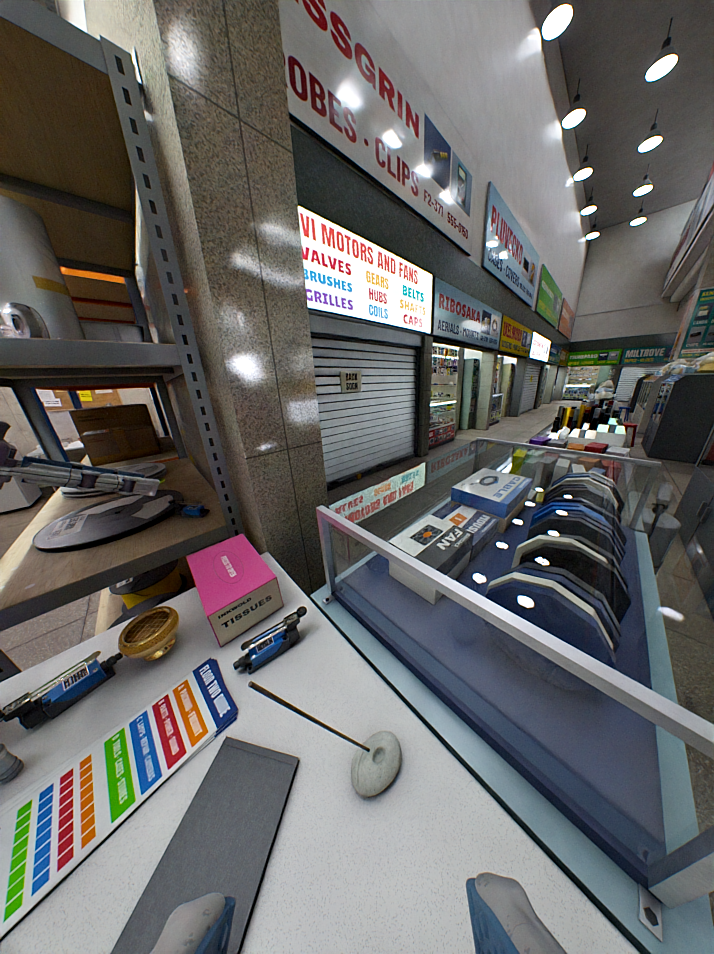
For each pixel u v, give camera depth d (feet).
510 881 0.166
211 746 0.850
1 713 0.824
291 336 1.703
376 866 0.612
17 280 1.465
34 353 1.158
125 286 3.669
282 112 1.338
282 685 1.039
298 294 1.667
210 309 1.386
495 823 0.670
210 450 1.842
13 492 9.064
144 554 1.694
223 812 0.690
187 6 0.985
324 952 0.505
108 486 0.996
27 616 1.326
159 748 0.834
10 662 1.305
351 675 1.072
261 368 1.609
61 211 2.064
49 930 0.523
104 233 2.413
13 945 0.504
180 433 4.065
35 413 2.907
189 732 0.878
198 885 0.574
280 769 0.777
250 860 0.610
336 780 0.767
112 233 2.425
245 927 0.524
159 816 0.695
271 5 1.179
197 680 1.048
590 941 0.500
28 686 1.029
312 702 0.978
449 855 0.623
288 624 1.174
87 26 1.901
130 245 2.655
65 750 0.833
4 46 1.023
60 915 0.542
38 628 4.427
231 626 1.219
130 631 1.166
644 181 26.025
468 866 0.605
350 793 0.739
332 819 0.690
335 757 0.820
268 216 1.423
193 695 0.993
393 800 0.722
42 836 0.646
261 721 0.920
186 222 1.307
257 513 1.844
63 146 1.510
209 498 2.567
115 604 2.939
